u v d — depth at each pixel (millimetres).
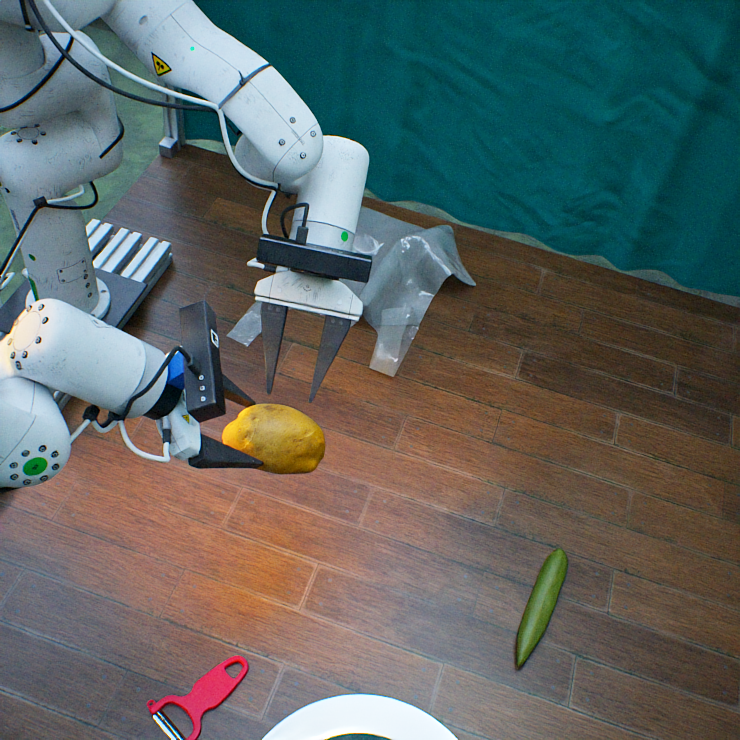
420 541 1176
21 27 962
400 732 994
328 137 956
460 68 1423
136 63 3388
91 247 1419
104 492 1170
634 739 1034
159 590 1087
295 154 879
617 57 1312
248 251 1515
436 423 1313
